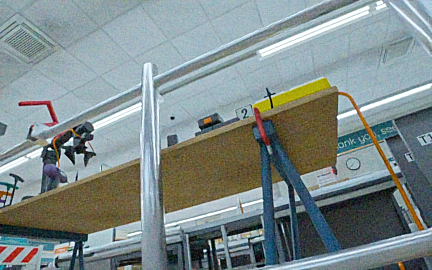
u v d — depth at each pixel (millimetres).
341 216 2268
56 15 2631
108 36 2993
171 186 874
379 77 4677
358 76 4544
